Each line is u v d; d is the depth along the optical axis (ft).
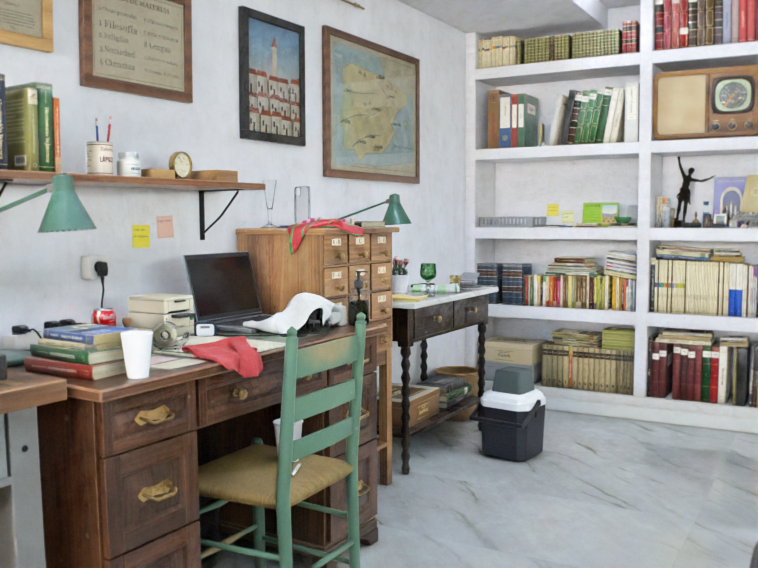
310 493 6.629
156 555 5.956
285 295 9.497
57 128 6.815
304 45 10.782
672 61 13.508
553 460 11.893
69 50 7.623
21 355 6.349
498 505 10.027
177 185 7.987
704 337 13.683
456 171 15.310
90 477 5.548
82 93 7.783
